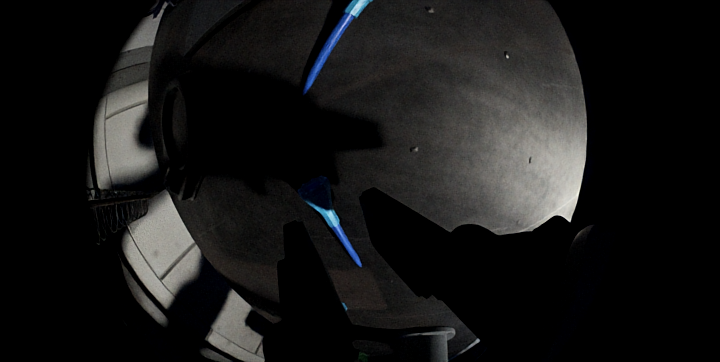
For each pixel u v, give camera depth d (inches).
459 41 2.14
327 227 4.65
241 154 4.23
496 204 3.40
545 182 2.73
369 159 3.62
